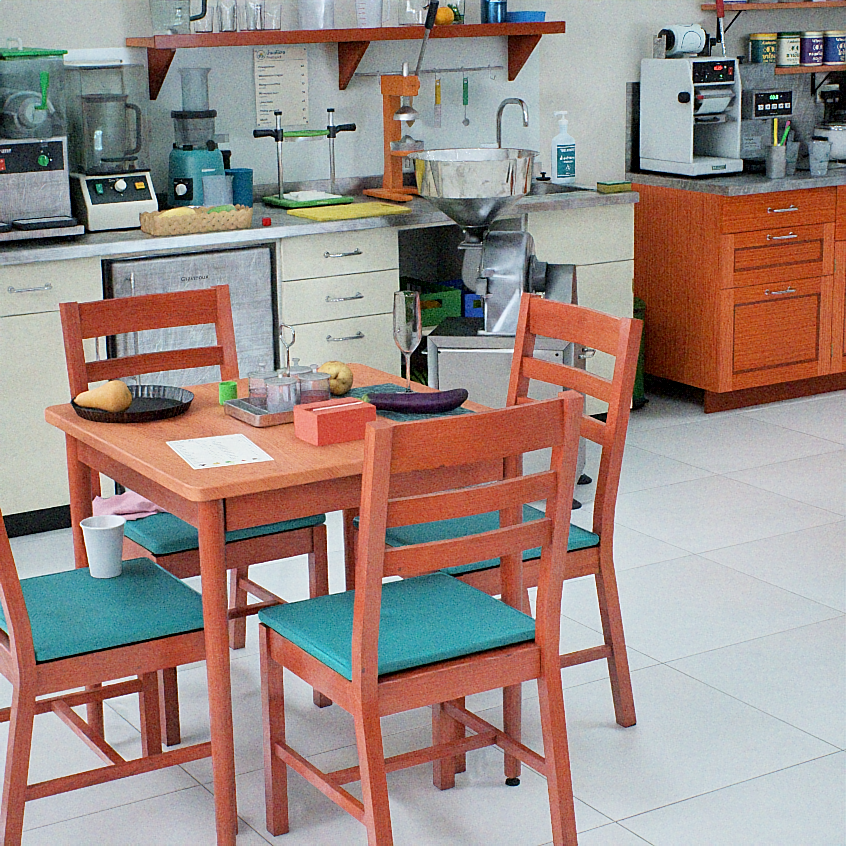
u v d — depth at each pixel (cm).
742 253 659.0
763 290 666.9
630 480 586.8
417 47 635.7
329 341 573.9
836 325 689.8
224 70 599.1
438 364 555.2
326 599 343.4
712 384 667.6
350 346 578.6
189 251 550.0
